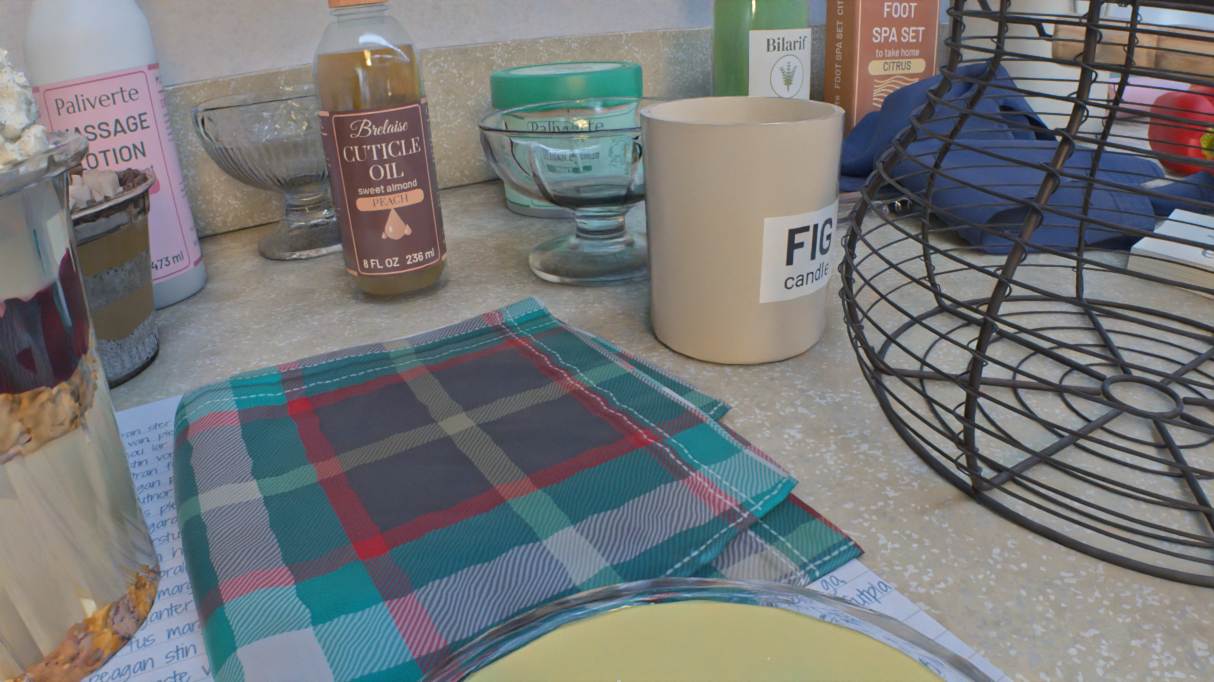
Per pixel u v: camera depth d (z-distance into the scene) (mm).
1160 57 240
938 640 145
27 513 124
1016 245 152
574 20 549
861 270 342
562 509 181
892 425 221
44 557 129
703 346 262
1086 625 143
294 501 187
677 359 269
